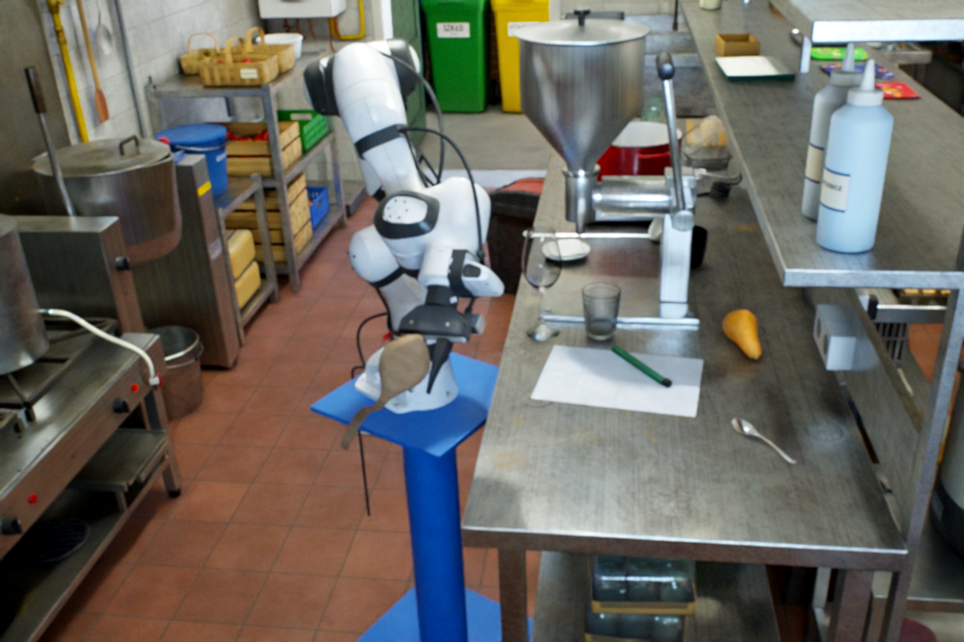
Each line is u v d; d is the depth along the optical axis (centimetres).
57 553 242.3
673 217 178.3
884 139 112.7
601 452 153.7
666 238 194.5
